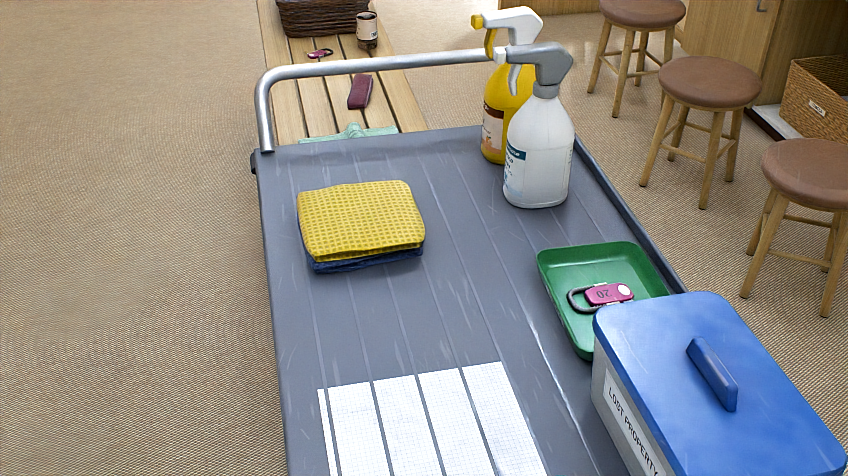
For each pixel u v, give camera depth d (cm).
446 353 95.7
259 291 235.9
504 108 121.7
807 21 288.9
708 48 328.4
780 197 215.7
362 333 98.2
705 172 262.2
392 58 135.6
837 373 211.6
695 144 301.2
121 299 232.9
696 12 333.8
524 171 114.7
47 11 396.8
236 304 231.5
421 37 374.7
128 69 347.8
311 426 87.1
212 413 200.3
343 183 123.7
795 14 286.2
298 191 121.9
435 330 98.7
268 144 129.7
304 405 89.4
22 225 260.4
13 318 226.6
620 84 309.3
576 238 113.1
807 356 216.3
